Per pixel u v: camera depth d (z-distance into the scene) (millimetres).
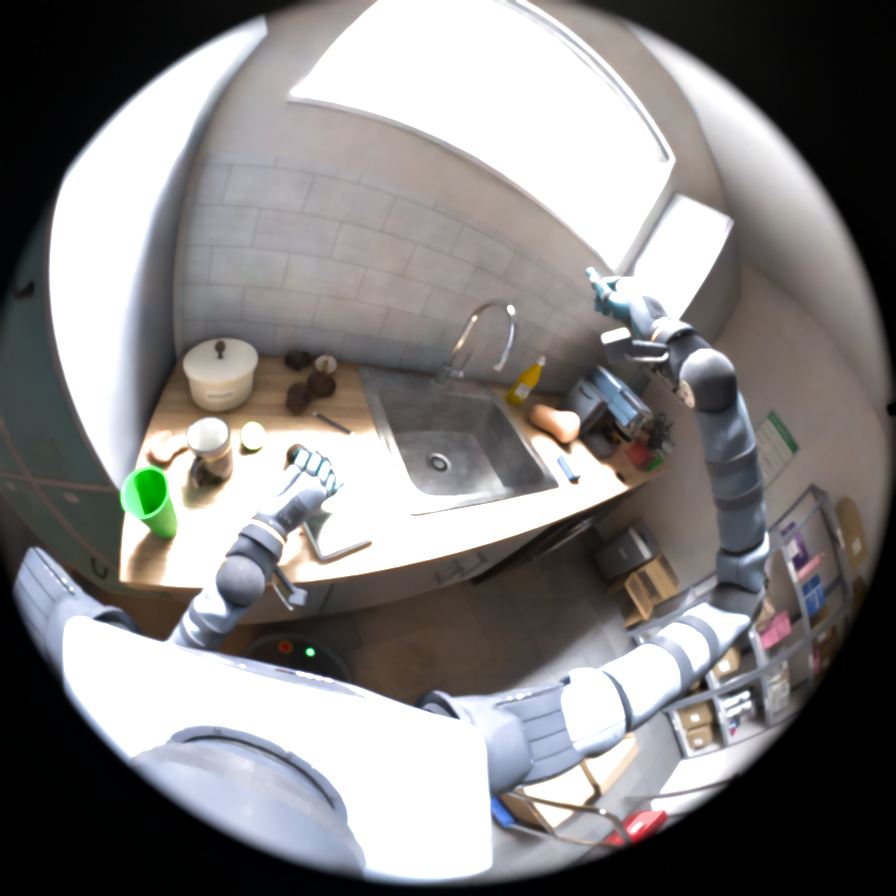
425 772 57
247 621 681
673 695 96
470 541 550
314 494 362
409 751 65
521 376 1015
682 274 698
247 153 275
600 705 107
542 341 1064
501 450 996
